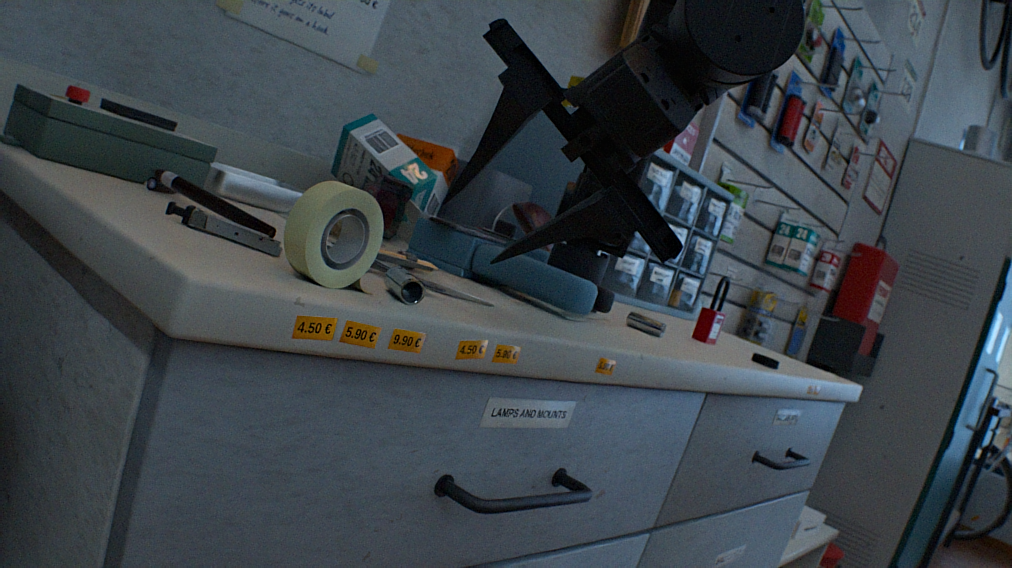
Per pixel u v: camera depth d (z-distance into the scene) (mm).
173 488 387
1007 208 2612
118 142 586
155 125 657
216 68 855
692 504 906
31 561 438
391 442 498
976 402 3008
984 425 3411
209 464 400
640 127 388
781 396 975
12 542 459
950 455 2824
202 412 389
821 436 1248
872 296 2563
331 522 479
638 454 757
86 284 429
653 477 799
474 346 503
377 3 984
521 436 601
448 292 598
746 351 1143
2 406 491
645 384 687
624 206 478
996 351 3058
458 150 1057
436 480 542
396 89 1053
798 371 1101
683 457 841
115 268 385
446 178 1018
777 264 1996
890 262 2622
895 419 2756
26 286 488
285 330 393
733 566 1117
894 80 2573
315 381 438
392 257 646
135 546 378
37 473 443
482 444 568
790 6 388
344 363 450
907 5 2497
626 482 757
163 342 372
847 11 2021
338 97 990
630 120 389
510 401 576
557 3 1228
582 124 478
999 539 4715
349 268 453
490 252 768
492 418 567
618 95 386
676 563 933
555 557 701
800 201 2111
